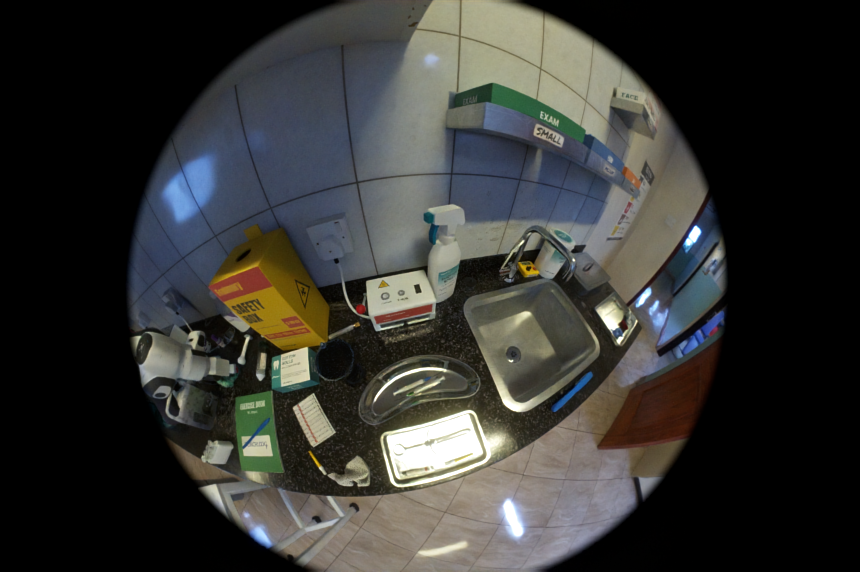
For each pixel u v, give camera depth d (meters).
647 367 0.904
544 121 0.149
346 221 0.323
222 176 0.141
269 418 0.237
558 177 0.359
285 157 0.190
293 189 0.240
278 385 0.271
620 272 1.010
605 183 0.388
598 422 0.746
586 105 0.171
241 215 0.218
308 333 0.342
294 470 0.180
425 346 0.407
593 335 0.403
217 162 0.116
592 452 0.596
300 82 0.101
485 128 0.154
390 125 0.215
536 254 0.601
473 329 0.437
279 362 0.307
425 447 0.256
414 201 0.348
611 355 0.349
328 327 0.430
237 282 0.183
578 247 0.659
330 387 0.327
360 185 0.287
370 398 0.309
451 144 0.267
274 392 0.291
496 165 0.317
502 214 0.431
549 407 0.291
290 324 0.301
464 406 0.314
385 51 0.103
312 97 0.132
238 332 0.381
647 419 0.370
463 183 0.340
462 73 0.152
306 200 0.268
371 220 0.353
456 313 0.470
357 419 0.287
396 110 0.196
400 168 0.284
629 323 0.414
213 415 0.178
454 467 0.224
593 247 0.742
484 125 0.151
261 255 0.201
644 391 0.608
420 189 0.330
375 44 0.088
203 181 0.117
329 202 0.290
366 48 0.091
